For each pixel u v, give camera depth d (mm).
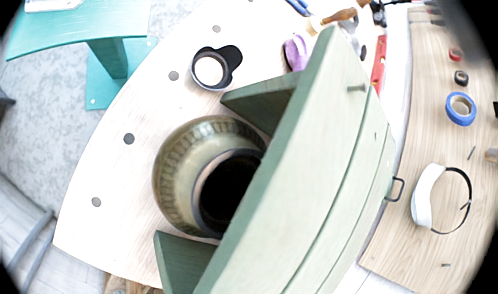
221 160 161
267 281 116
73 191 203
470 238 142
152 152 265
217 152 184
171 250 242
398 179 335
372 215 211
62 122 743
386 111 534
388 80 577
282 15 347
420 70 438
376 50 620
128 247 256
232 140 197
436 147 319
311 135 112
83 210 213
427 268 204
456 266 141
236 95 254
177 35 253
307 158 113
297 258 128
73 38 192
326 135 121
